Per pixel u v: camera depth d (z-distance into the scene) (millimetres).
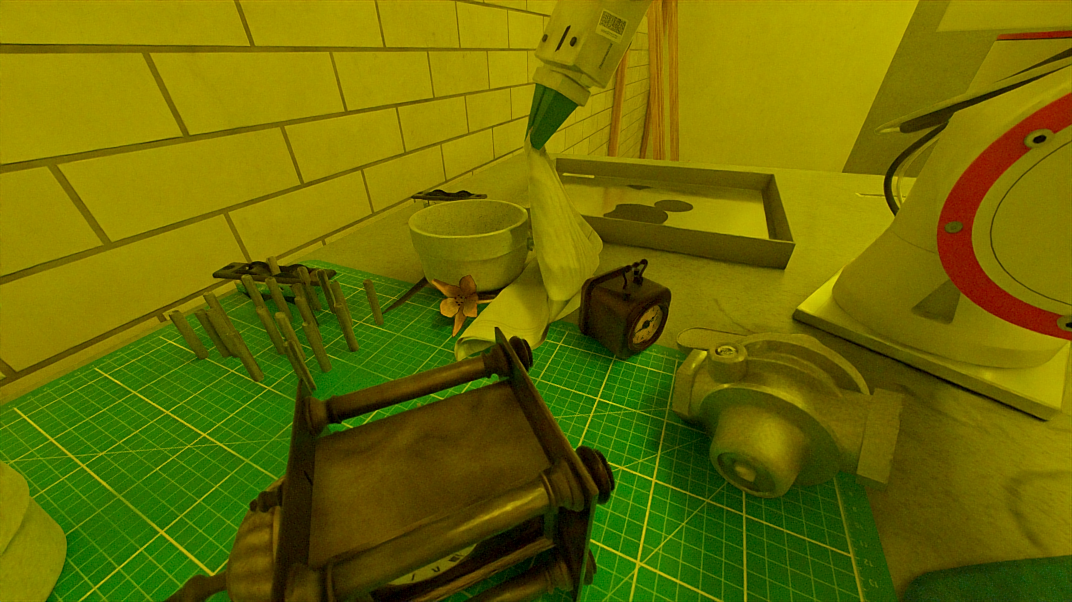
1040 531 201
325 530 131
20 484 184
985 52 2254
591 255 403
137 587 189
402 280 452
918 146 350
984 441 247
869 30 2371
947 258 183
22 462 252
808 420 186
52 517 220
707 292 409
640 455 243
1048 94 157
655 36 1939
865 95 2530
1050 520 205
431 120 777
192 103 421
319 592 107
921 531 202
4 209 323
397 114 692
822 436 185
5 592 166
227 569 140
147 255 416
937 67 2366
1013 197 161
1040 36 226
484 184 787
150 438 265
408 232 578
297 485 131
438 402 179
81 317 380
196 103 424
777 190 596
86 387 310
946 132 280
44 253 349
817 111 2678
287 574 107
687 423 262
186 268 451
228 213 478
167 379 315
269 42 477
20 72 315
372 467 151
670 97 2559
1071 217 153
